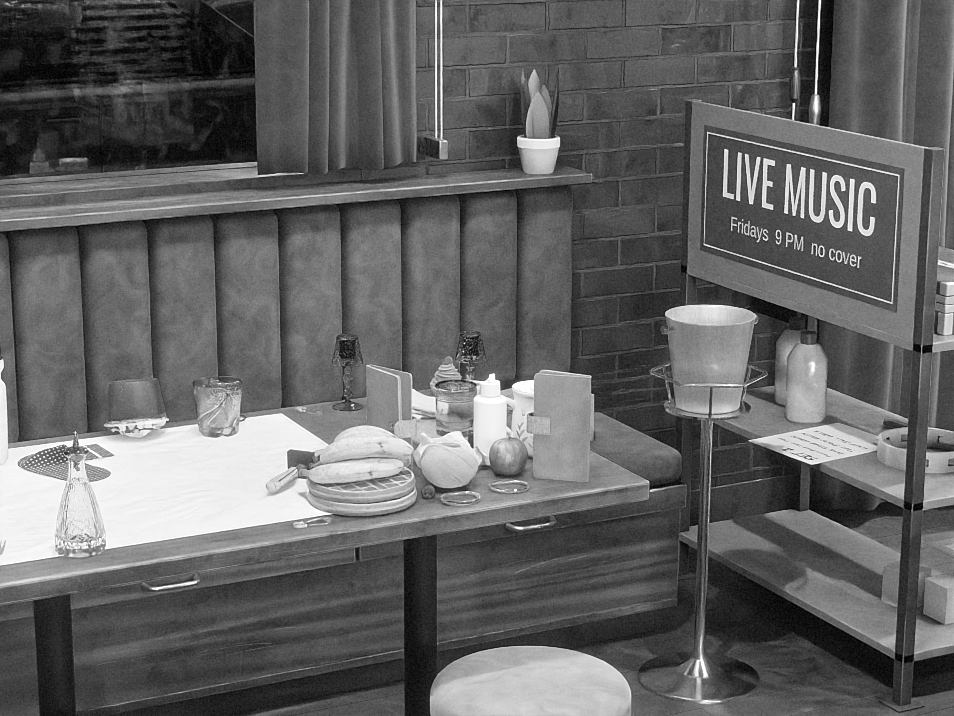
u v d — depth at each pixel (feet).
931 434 14.888
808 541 16.224
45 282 14.119
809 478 16.922
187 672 13.499
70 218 13.929
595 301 16.639
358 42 14.866
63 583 9.602
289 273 14.971
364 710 13.971
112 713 13.316
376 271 15.270
